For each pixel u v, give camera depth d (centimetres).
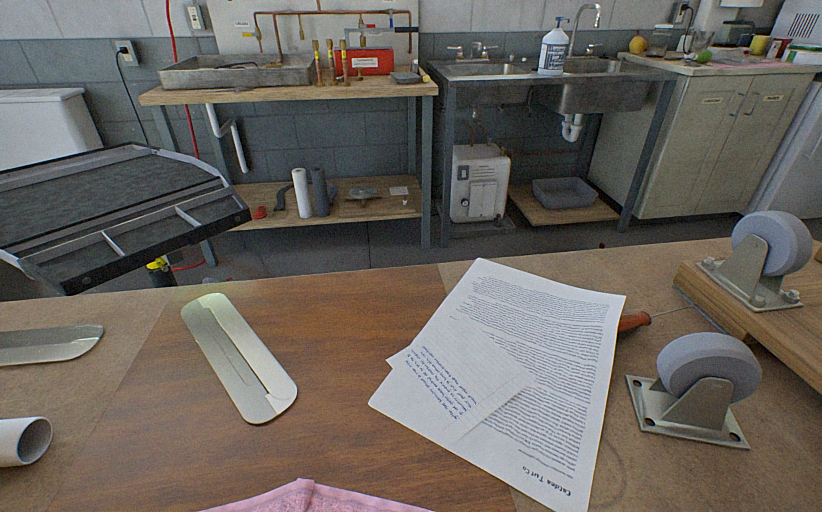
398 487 32.3
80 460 34.3
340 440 35.7
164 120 158.2
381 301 51.8
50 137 189.6
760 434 36.3
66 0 179.0
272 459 34.3
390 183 233.2
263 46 197.8
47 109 182.8
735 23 205.9
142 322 48.9
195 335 46.2
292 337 46.4
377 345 45.3
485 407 38.4
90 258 82.0
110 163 127.1
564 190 250.8
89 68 194.4
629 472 33.5
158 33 190.8
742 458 34.5
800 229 41.4
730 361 32.4
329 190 225.2
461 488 32.3
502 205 225.4
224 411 38.2
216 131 188.6
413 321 48.6
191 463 34.0
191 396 39.7
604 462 34.2
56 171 117.3
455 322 48.3
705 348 32.9
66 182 114.8
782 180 212.9
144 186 112.3
